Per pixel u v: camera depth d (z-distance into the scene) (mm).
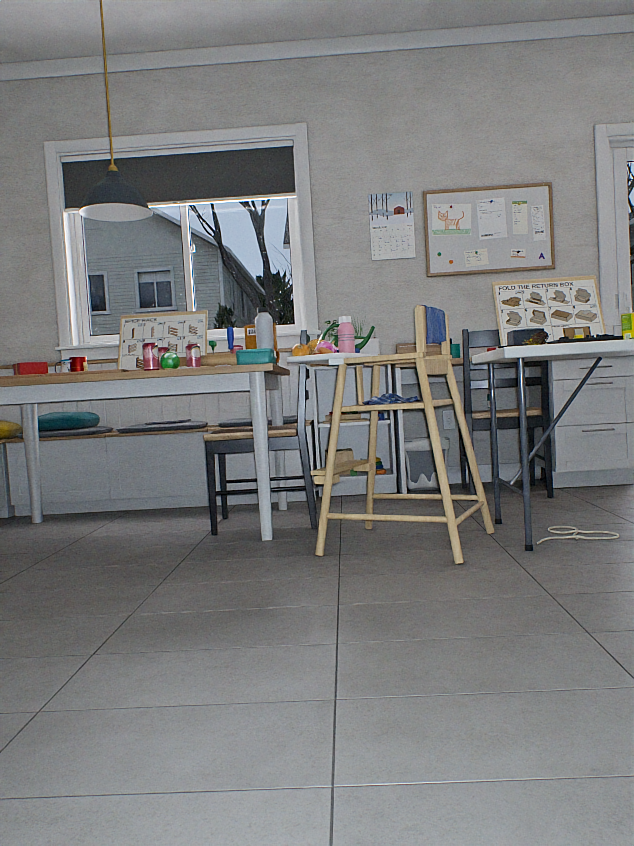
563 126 4159
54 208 4280
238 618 1922
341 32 4069
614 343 2392
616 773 1069
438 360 2631
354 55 4181
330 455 2582
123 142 4243
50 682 1552
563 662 1497
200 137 4226
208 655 1659
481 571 2255
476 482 2789
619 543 2520
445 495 2382
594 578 2103
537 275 4211
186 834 981
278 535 3020
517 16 4005
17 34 3885
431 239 4215
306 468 3093
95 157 4279
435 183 4204
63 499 3946
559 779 1062
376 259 4235
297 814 1012
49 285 4321
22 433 3954
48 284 4320
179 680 1521
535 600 1927
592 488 3786
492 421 2967
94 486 3942
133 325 3423
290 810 1023
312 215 4240
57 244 4291
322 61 4190
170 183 4285
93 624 1944
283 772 1127
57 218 4284
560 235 4193
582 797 1013
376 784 1079
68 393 2930
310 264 4240
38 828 1015
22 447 3939
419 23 4019
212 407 4298
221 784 1103
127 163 4284
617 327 3807
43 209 4297
